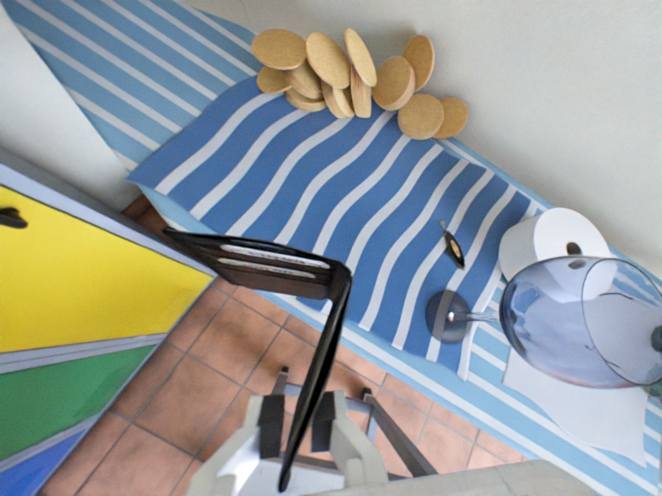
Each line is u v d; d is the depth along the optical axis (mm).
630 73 310
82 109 330
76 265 452
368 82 356
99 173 839
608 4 275
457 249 400
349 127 419
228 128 368
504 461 1177
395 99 408
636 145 367
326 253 353
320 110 415
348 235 368
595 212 487
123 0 384
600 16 285
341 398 121
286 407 1026
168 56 377
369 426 897
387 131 436
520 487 85
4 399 479
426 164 437
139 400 924
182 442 921
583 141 397
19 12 342
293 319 1122
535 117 403
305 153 387
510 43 344
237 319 1068
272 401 115
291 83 364
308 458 450
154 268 653
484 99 419
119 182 919
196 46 392
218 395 983
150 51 372
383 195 400
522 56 349
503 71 374
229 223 333
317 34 342
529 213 463
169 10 398
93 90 338
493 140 471
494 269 412
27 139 637
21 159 599
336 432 108
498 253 423
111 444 876
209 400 973
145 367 953
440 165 444
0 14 499
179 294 848
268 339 1076
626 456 379
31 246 371
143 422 910
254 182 356
